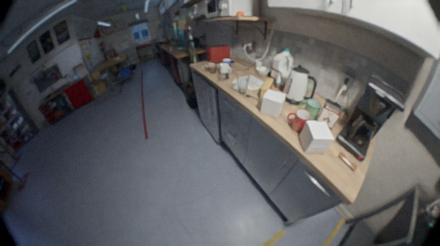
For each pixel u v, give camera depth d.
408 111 0.262
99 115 2.492
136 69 4.887
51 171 1.206
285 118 0.685
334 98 0.747
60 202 0.860
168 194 1.233
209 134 1.870
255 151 0.974
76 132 2.065
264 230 0.913
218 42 1.845
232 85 0.998
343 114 0.674
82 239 0.625
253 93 0.894
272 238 0.842
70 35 1.925
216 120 1.410
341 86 0.639
